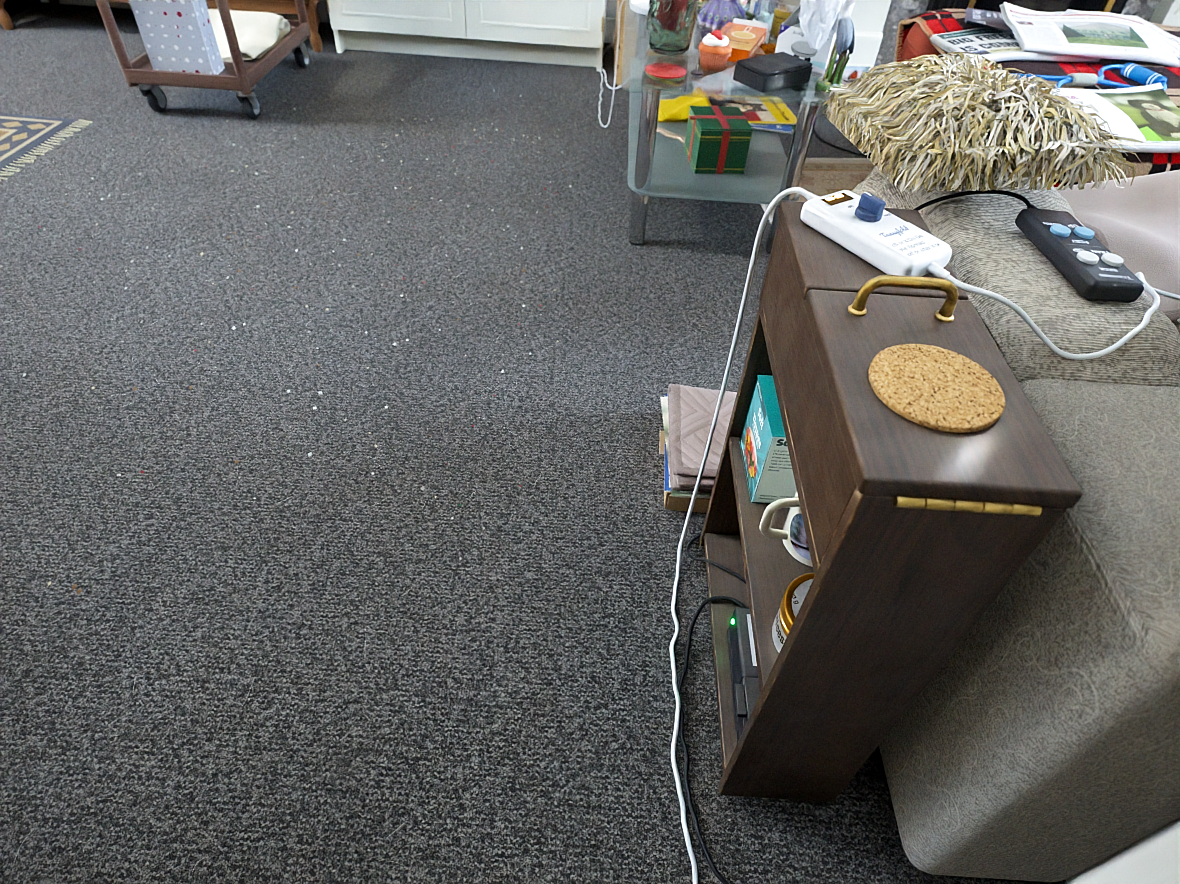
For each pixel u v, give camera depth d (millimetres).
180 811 864
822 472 586
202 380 1413
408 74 2675
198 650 1012
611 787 910
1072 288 710
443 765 918
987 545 530
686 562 1164
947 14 1844
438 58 2818
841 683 685
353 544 1154
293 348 1499
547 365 1503
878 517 513
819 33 1636
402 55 2821
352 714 959
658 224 1960
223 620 1047
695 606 1106
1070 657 563
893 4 2640
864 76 993
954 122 770
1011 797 647
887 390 542
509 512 1218
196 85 2187
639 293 1714
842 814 902
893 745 860
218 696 966
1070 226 754
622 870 844
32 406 1337
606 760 934
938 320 624
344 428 1340
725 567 1087
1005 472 495
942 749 747
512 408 1403
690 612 1098
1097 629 536
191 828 852
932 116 786
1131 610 508
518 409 1402
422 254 1787
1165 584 505
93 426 1309
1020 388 562
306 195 1971
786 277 741
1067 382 662
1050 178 769
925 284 601
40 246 1721
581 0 2624
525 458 1309
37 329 1498
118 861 824
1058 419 627
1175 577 508
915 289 658
